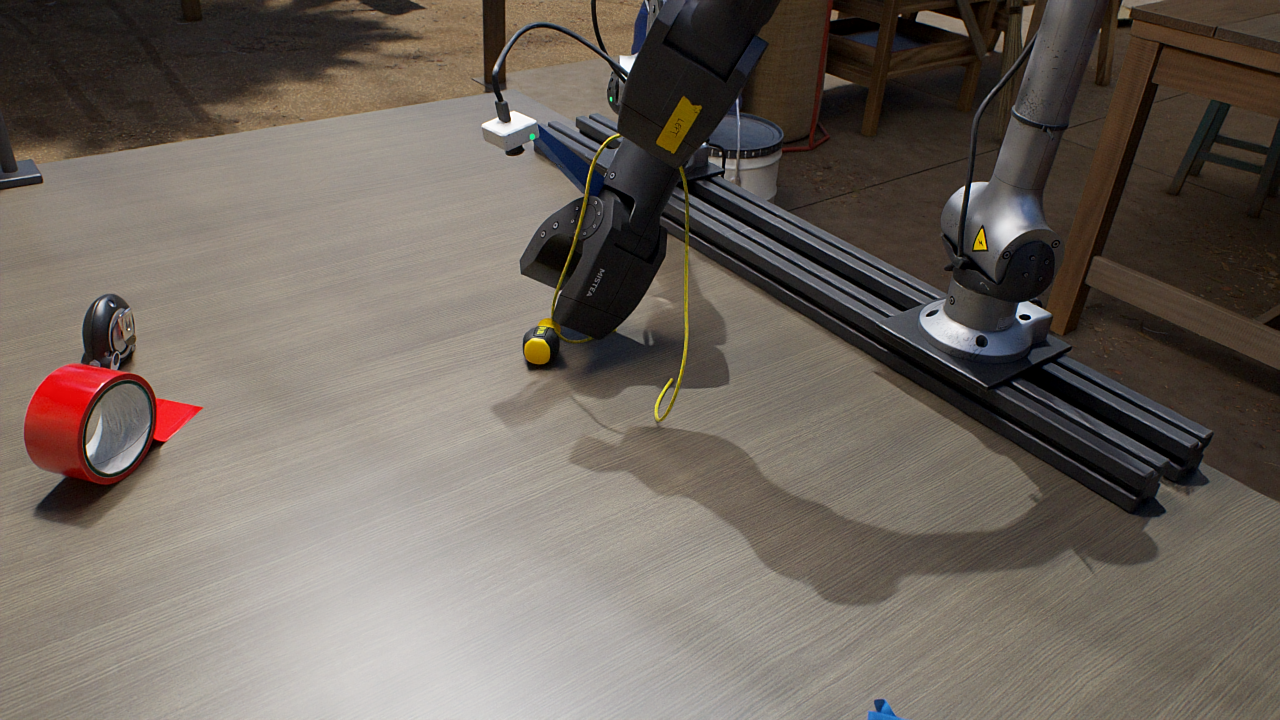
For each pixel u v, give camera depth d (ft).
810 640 2.227
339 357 3.101
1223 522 2.658
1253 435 7.690
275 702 2.009
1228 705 2.137
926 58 13.256
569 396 2.990
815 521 2.570
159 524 2.426
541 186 4.347
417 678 2.079
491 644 2.167
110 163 4.298
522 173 4.462
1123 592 2.412
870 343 3.265
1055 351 3.078
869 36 14.266
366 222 3.939
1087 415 2.821
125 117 12.230
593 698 2.061
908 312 3.239
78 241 3.665
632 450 2.781
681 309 3.483
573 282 2.967
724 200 4.032
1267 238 10.979
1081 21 2.562
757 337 3.348
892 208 11.108
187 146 4.513
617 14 18.111
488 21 13.699
